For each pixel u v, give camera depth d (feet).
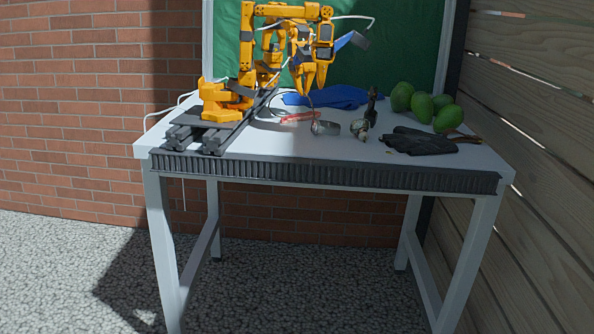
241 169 2.509
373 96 3.051
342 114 3.523
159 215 2.847
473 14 3.974
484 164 2.600
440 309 3.500
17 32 4.591
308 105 3.705
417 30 4.041
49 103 4.999
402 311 4.469
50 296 4.185
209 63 4.198
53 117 5.083
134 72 4.786
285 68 4.361
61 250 5.049
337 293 4.756
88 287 4.441
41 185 5.559
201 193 5.445
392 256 5.526
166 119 3.127
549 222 2.474
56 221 5.712
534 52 2.761
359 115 3.530
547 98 2.585
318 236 5.637
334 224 5.543
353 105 3.624
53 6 4.448
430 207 5.110
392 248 5.715
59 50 4.688
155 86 4.852
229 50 4.281
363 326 4.234
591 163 2.061
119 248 5.266
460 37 4.206
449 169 2.505
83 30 4.575
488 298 3.262
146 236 5.610
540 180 2.639
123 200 5.569
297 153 2.588
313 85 4.371
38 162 5.394
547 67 2.581
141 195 5.515
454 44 4.244
